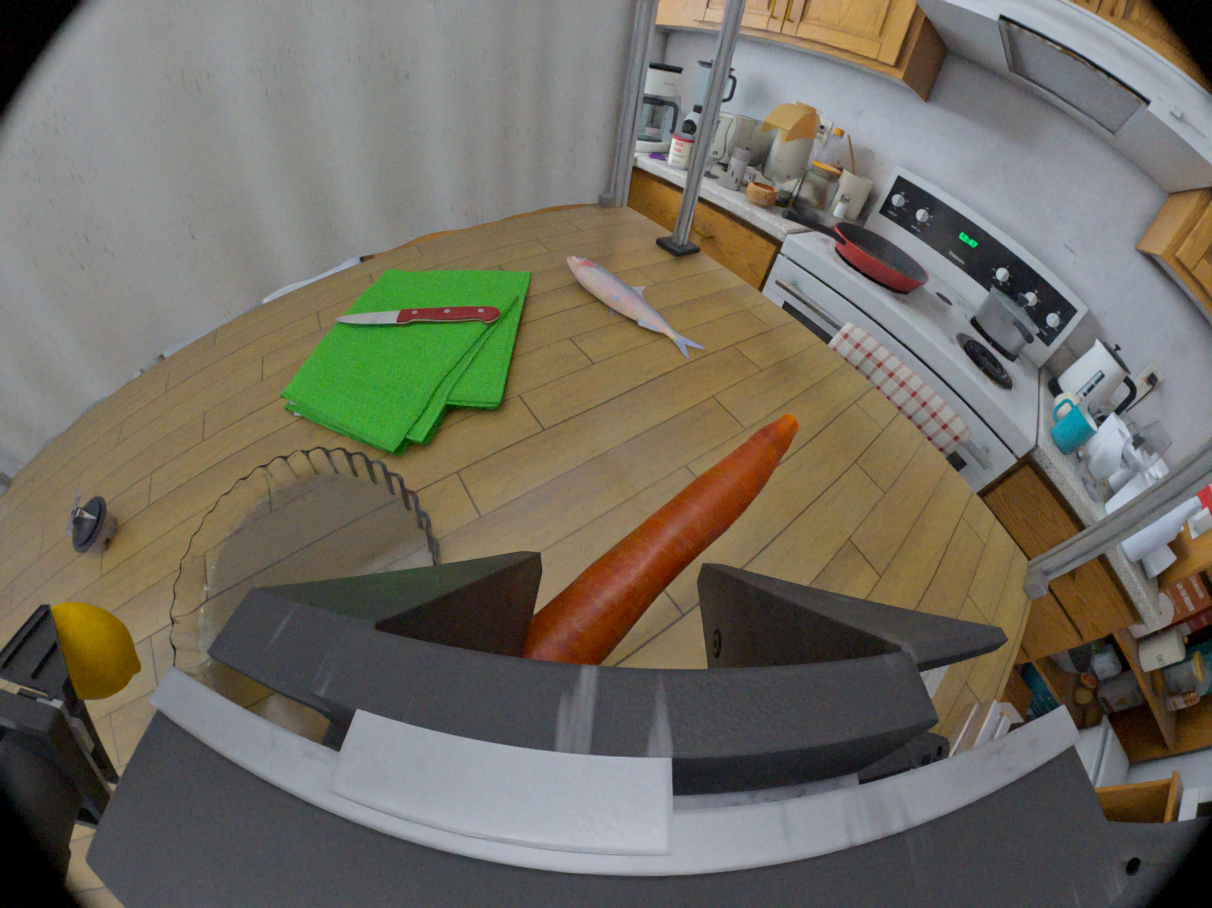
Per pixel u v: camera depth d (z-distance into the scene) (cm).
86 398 29.3
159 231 27.1
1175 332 35.9
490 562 8.8
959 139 68.5
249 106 25.8
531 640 10.4
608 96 56.1
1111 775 33.8
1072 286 61.3
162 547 24.1
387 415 35.0
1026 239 67.8
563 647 10.3
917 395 67.4
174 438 31.2
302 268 49.0
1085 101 26.2
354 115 36.7
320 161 39.5
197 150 24.7
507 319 44.8
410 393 36.2
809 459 41.0
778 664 6.0
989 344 73.5
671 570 11.9
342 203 46.9
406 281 46.4
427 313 41.4
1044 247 64.0
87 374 27.5
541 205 70.6
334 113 35.0
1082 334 63.9
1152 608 31.8
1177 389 39.4
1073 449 50.7
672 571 12.0
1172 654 30.9
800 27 64.1
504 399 40.5
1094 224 47.2
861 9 49.3
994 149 61.6
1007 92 47.7
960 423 62.3
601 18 42.6
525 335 46.8
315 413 34.1
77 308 21.7
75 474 24.0
